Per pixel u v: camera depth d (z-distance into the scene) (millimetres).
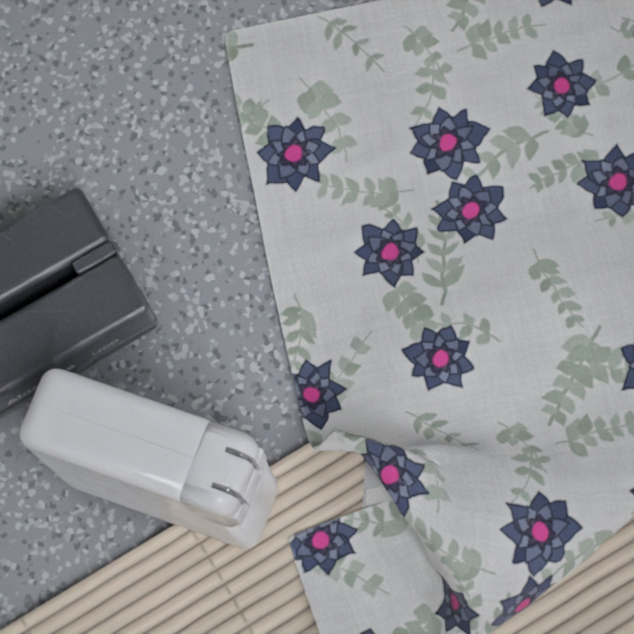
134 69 689
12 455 658
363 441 612
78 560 649
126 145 683
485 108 679
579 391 645
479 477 619
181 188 678
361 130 679
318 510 646
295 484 648
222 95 686
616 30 684
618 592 636
